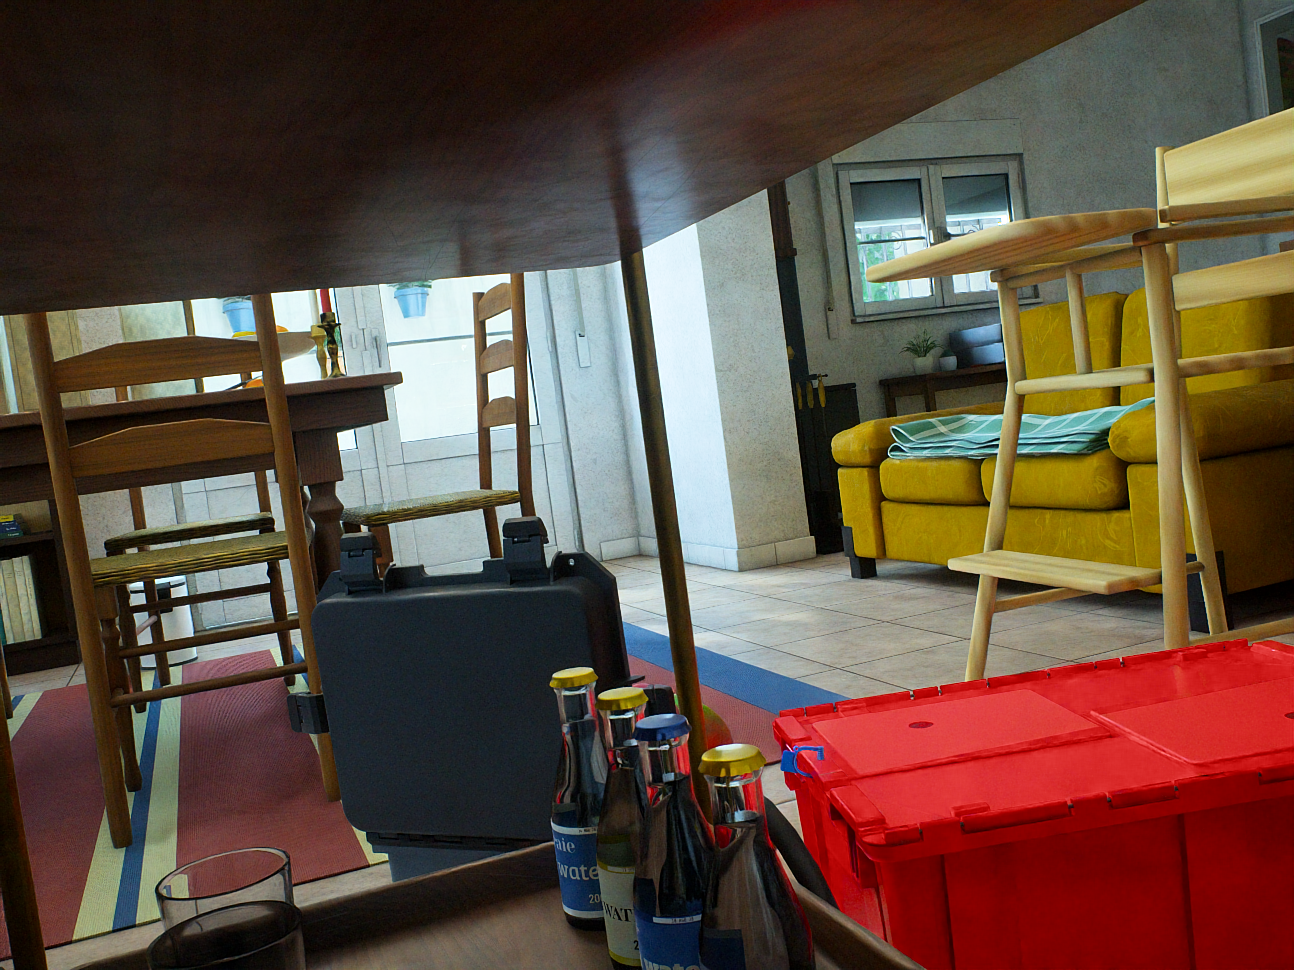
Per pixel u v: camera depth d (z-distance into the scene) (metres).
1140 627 2.613
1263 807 0.945
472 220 0.619
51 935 1.631
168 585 3.789
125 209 0.490
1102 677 1.271
